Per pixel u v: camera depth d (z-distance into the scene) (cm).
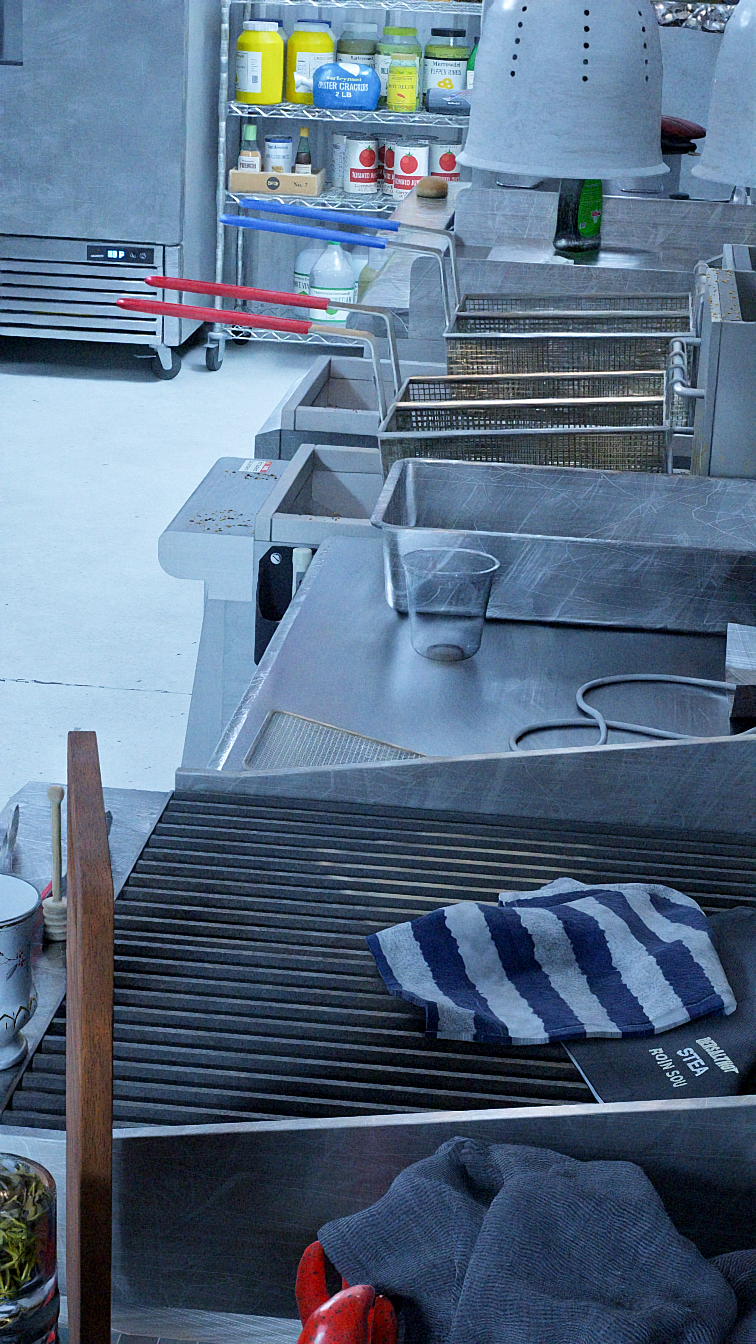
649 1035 159.0
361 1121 140.0
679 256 487.3
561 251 486.2
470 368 360.0
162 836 189.0
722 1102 137.2
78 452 709.5
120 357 841.2
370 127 852.9
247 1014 162.3
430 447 311.9
